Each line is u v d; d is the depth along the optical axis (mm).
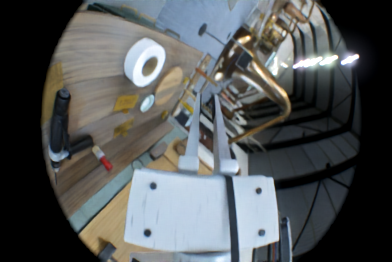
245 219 90
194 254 70
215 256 66
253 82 5958
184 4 1470
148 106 689
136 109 626
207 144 5239
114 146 624
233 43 4672
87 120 349
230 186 104
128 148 771
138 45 354
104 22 211
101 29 217
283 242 988
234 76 6070
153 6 1105
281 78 20843
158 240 74
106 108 416
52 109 186
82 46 197
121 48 319
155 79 614
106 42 258
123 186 610
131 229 74
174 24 1643
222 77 5914
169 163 909
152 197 92
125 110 524
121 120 556
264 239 80
